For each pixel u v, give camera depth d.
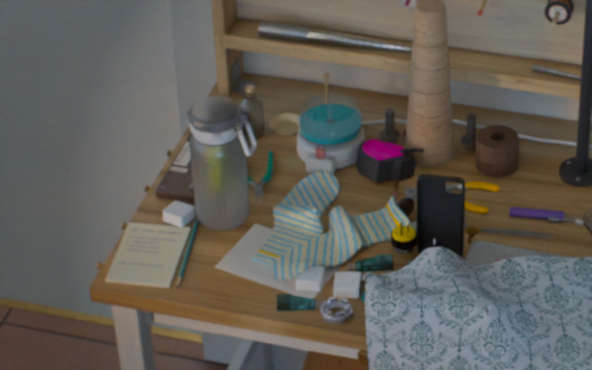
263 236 2.862
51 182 4.214
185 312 2.737
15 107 4.461
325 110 3.034
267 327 2.715
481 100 3.163
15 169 4.253
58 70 4.598
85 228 4.078
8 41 4.707
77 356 3.735
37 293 3.892
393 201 2.888
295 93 3.188
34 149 4.319
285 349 3.664
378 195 2.956
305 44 3.078
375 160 2.944
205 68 3.259
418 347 2.667
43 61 4.631
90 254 4.004
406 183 2.983
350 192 2.960
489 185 2.966
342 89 3.200
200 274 2.785
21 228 4.073
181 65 3.267
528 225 2.901
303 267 2.760
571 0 2.940
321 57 3.062
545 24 3.006
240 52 3.196
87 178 4.229
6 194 4.173
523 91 3.130
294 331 2.707
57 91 4.520
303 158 3.011
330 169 2.978
